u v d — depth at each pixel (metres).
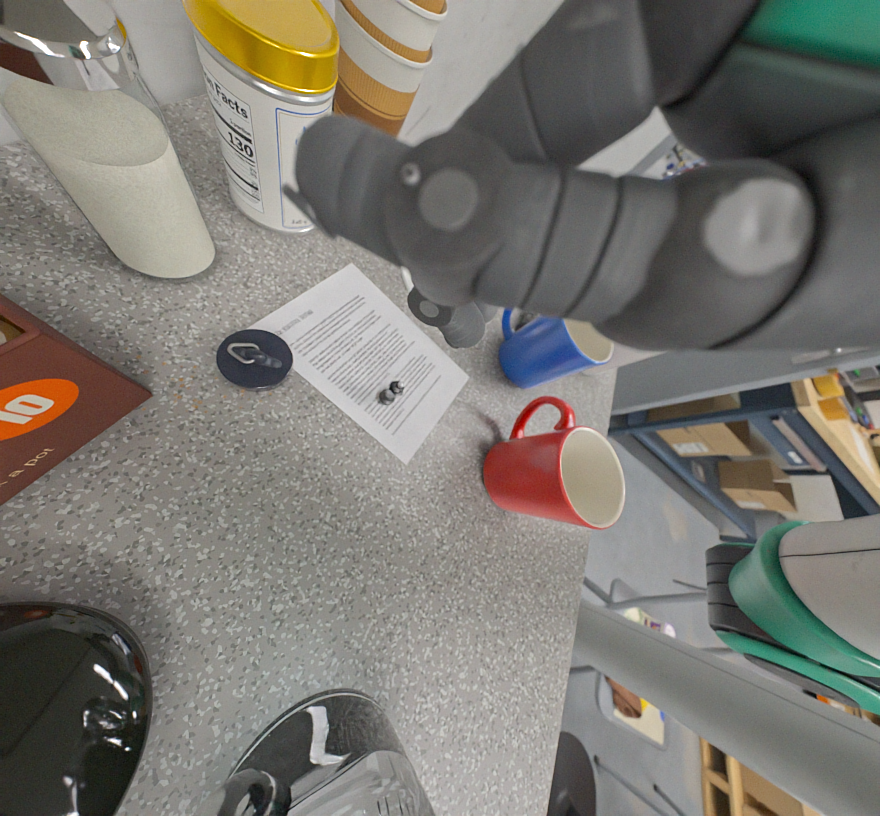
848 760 0.306
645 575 1.657
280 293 0.233
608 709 0.770
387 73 0.229
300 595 0.181
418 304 0.102
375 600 0.199
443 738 0.194
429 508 0.237
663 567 1.755
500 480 0.244
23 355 0.099
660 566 1.745
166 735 0.140
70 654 0.117
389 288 0.286
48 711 0.108
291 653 0.171
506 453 0.248
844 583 0.152
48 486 0.146
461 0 0.534
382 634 0.195
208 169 0.235
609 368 0.372
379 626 0.196
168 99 0.256
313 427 0.214
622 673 0.505
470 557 0.242
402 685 0.192
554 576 0.276
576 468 0.254
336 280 0.260
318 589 0.186
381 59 0.220
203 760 0.143
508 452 0.247
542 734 0.226
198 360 0.193
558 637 0.258
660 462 2.097
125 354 0.176
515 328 0.351
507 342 0.317
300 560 0.186
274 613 0.172
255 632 0.166
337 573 0.194
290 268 0.243
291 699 0.165
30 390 0.110
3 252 0.164
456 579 0.230
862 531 0.151
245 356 0.191
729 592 0.254
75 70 0.100
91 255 0.182
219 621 0.161
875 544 0.143
